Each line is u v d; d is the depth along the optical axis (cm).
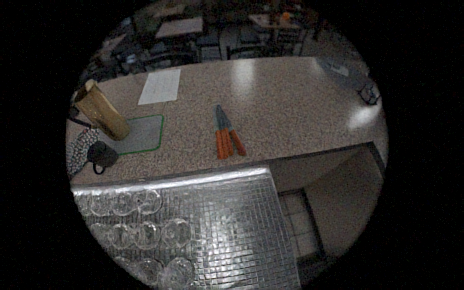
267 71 82.7
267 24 215.5
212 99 70.5
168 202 55.8
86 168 51.9
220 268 43.9
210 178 62.0
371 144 56.9
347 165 84.0
